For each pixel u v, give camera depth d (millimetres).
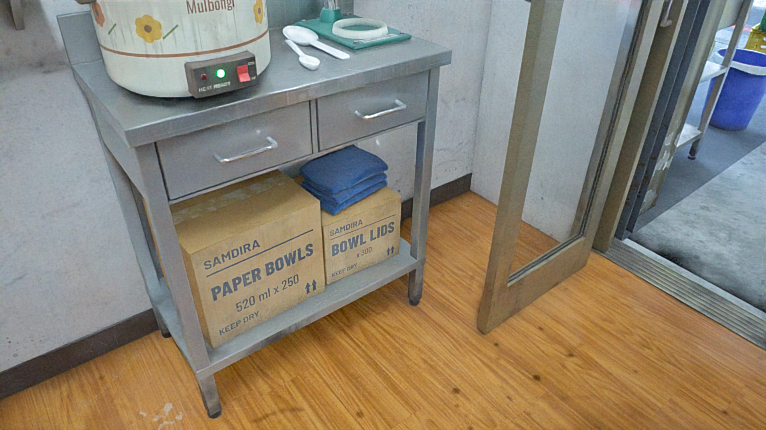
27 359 1311
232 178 1002
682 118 1893
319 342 1501
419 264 1532
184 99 914
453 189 2127
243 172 1011
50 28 1023
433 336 1528
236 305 1213
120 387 1354
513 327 1563
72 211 1218
